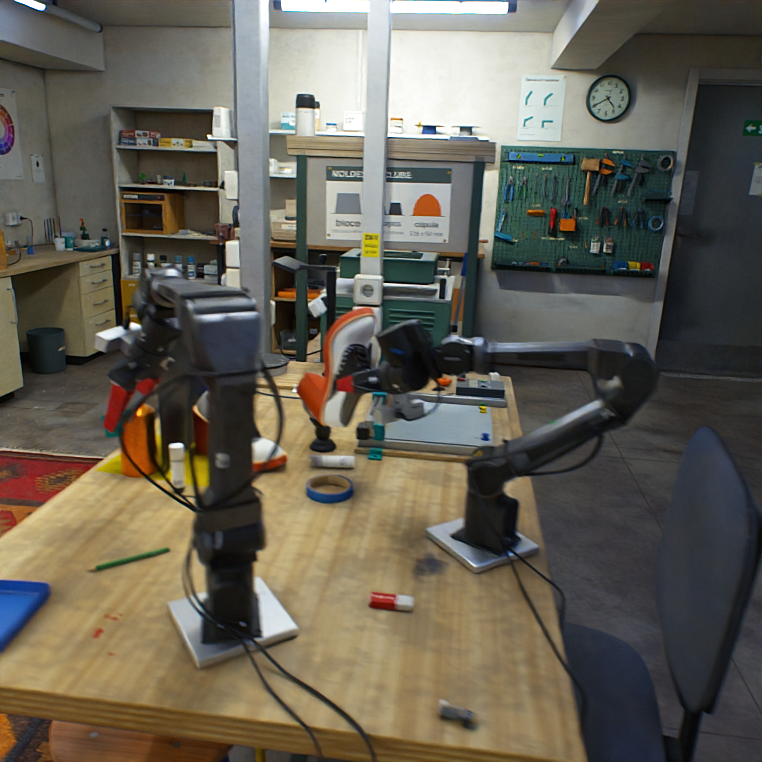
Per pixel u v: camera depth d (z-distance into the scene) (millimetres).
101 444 3405
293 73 4772
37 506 2751
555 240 4840
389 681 839
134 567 1056
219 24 4661
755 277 4861
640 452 3575
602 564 2509
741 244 4812
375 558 1107
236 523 869
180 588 1008
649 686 1251
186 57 4834
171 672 840
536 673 862
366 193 1971
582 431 1008
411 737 757
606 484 3178
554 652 902
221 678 833
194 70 4851
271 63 4772
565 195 4733
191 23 4664
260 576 1045
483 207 4861
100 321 4818
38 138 4989
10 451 3266
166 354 1103
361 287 2003
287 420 1704
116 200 4833
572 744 756
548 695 826
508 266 4933
